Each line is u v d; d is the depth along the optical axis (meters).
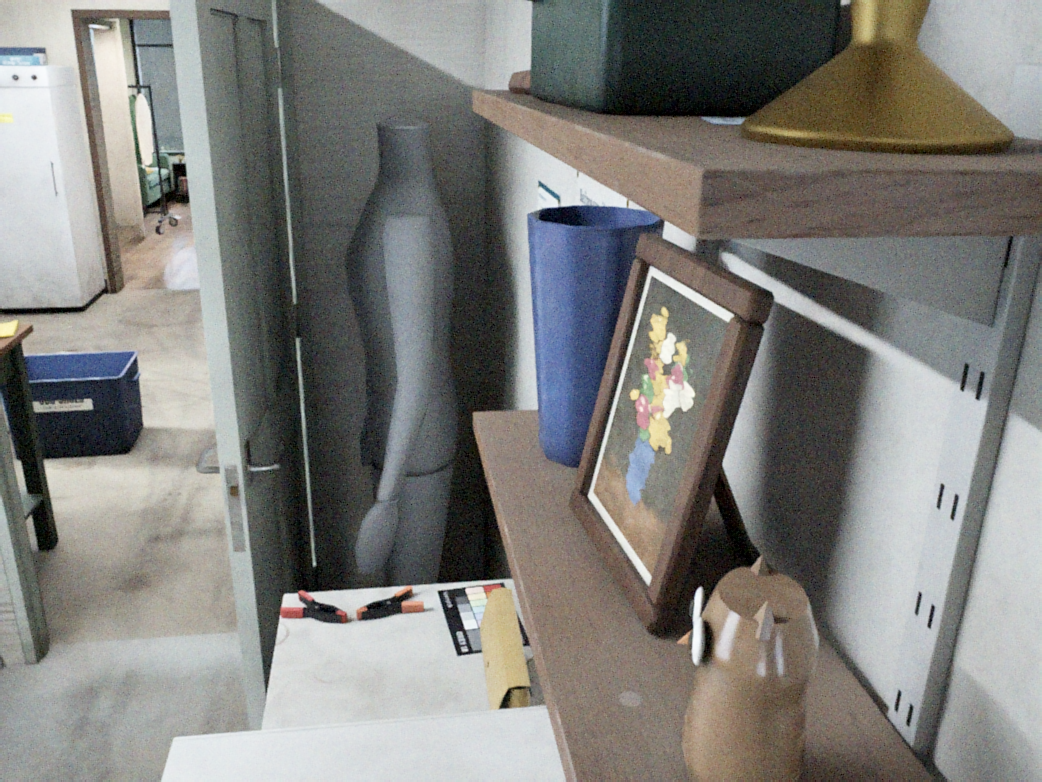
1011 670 0.417
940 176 0.254
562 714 0.501
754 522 0.712
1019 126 0.382
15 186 6.110
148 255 8.409
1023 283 0.391
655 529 0.588
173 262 8.143
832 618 0.590
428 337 1.802
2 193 6.113
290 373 2.401
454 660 1.485
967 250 0.389
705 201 0.246
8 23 6.305
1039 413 0.394
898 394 0.504
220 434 1.680
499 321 2.261
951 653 0.461
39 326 6.192
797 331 0.625
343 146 2.371
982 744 0.440
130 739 2.478
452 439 2.083
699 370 0.560
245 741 0.751
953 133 0.295
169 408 4.799
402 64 2.321
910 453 0.494
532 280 0.778
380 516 1.911
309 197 2.404
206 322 1.603
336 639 1.533
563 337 0.756
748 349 0.509
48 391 4.051
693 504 0.537
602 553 0.648
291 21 2.246
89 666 2.770
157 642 2.891
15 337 3.056
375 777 0.717
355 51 2.293
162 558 3.374
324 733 0.762
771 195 0.248
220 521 3.649
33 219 6.202
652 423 0.613
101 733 2.497
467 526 2.827
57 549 3.420
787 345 0.642
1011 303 0.394
